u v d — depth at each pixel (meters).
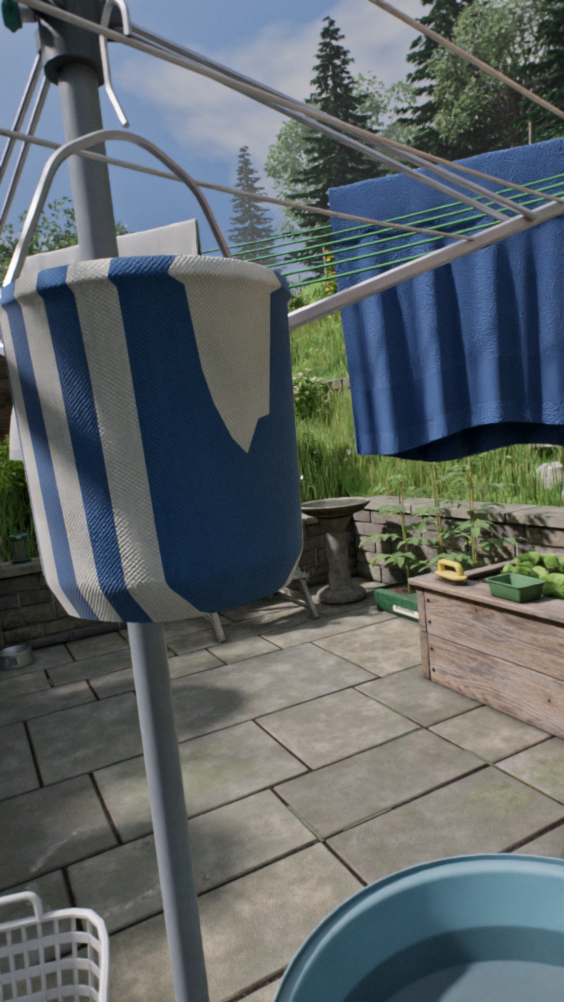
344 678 2.640
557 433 0.990
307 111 0.423
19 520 3.846
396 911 1.167
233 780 1.935
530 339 0.956
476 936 1.192
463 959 1.185
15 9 0.582
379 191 1.000
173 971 0.691
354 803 1.752
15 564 3.479
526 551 3.046
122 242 1.147
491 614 2.173
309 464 4.784
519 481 3.801
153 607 0.304
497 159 0.945
